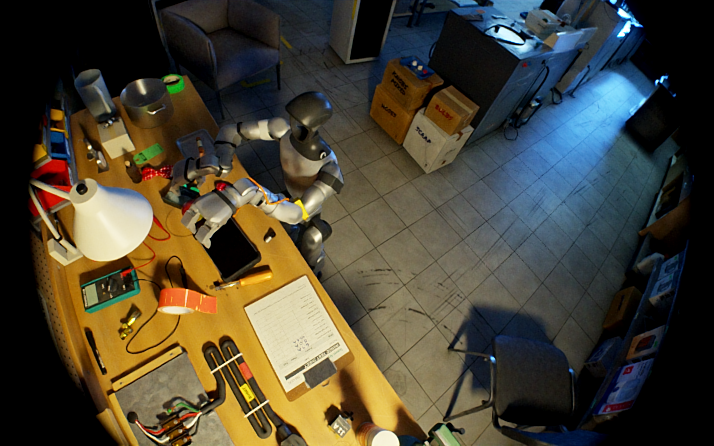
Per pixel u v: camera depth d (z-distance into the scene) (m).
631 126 3.981
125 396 0.675
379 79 3.216
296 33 3.412
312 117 0.822
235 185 0.727
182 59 2.216
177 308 0.832
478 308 2.020
